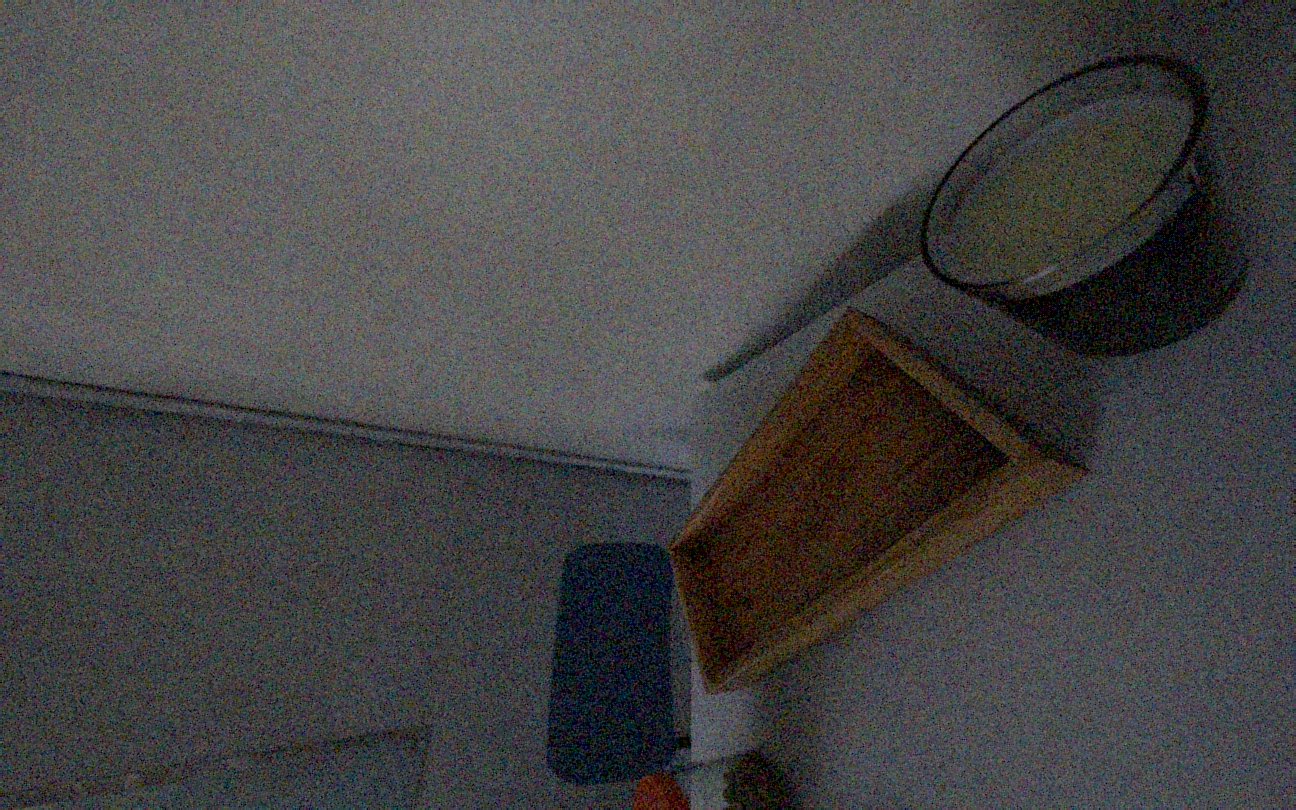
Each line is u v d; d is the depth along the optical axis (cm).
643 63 19.7
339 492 81.2
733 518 39.9
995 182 15.4
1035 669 18.9
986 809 19.7
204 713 65.0
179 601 66.8
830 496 29.8
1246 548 14.4
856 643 27.2
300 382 59.4
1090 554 17.9
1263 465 14.4
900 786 23.3
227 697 66.7
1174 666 15.4
